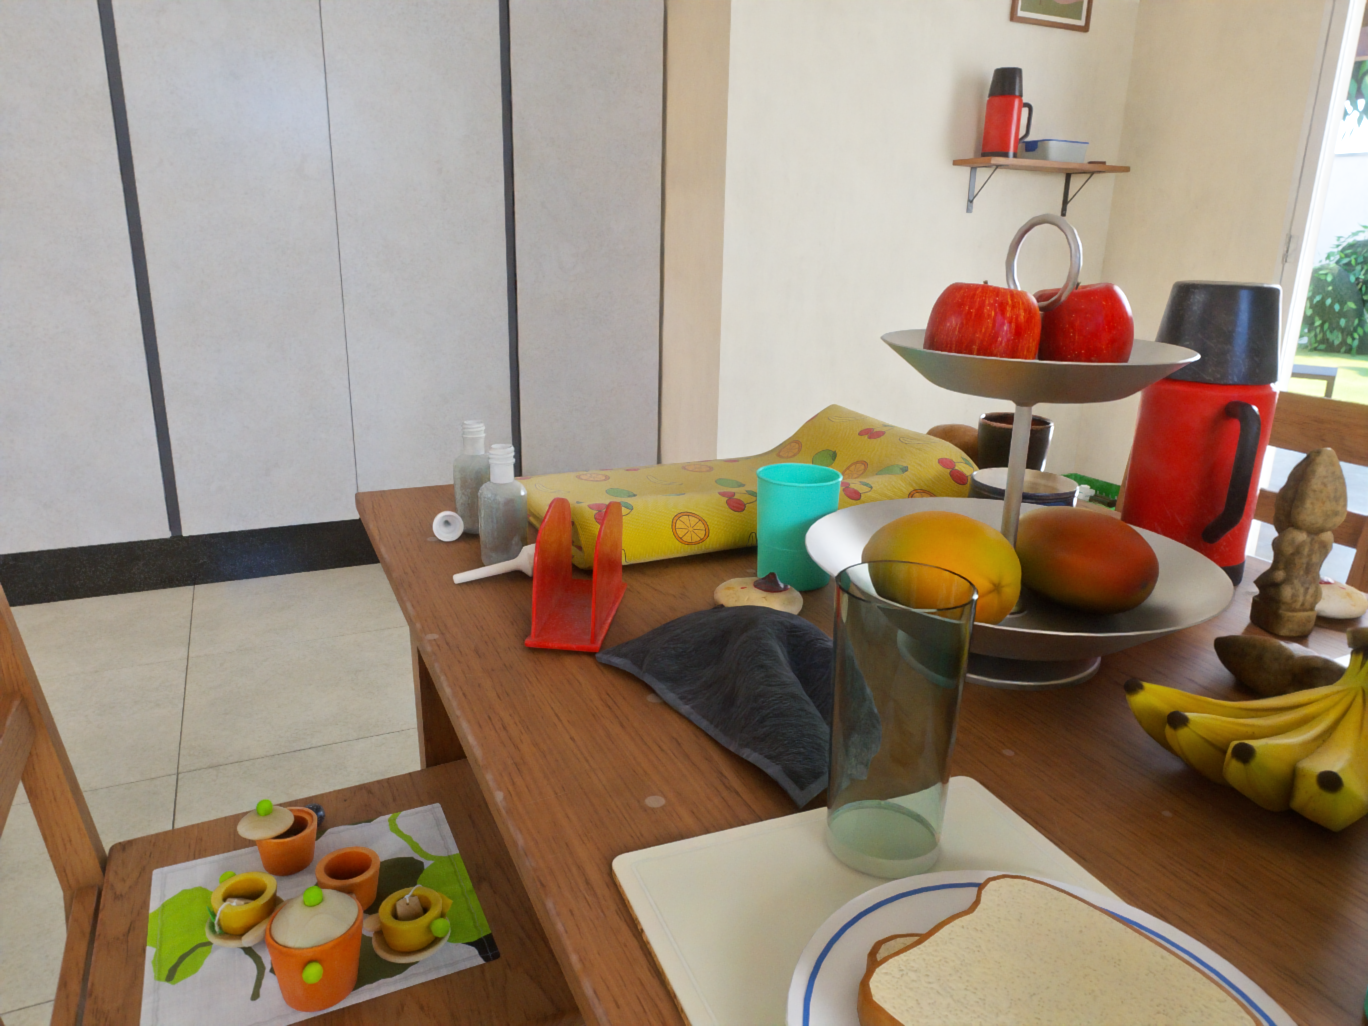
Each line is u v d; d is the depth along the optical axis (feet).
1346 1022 1.251
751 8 8.642
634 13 9.582
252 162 8.496
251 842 3.162
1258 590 2.805
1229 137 9.727
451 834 3.225
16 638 2.811
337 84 8.621
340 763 6.316
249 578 9.517
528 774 1.771
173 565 9.183
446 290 9.506
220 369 8.823
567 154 9.664
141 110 8.048
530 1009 2.516
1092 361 2.132
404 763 6.334
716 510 2.997
